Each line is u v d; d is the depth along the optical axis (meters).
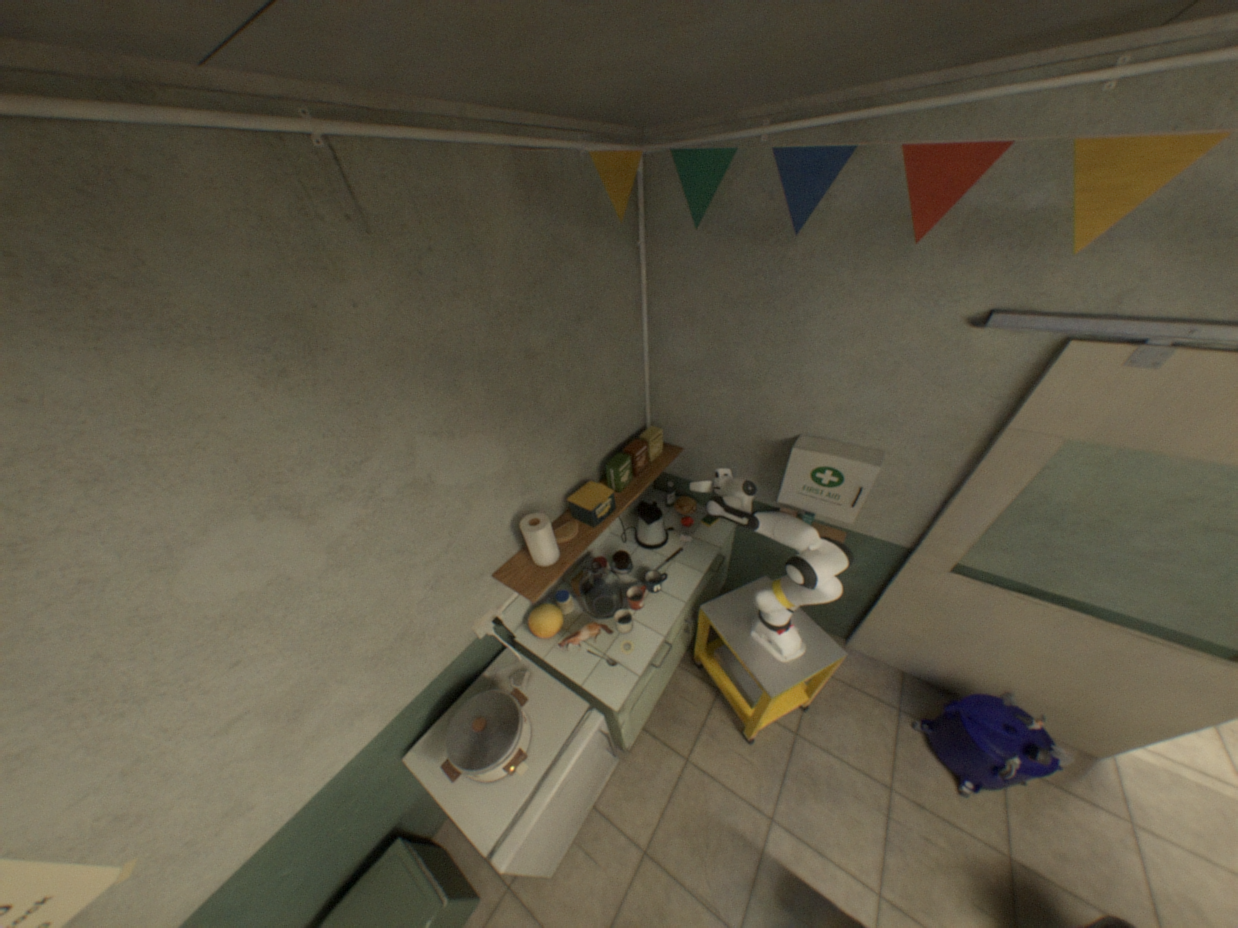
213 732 0.828
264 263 0.651
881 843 1.564
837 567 1.154
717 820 1.658
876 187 1.057
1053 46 0.771
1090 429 1.078
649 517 1.900
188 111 0.525
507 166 0.944
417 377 0.935
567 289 1.248
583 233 1.224
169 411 0.618
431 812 1.613
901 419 1.377
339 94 0.644
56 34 0.416
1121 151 0.498
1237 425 0.927
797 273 1.284
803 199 0.700
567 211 1.142
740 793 1.727
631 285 1.528
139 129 0.510
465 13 0.447
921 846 1.549
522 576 1.389
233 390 0.672
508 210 0.985
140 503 0.626
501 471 1.279
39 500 0.544
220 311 0.627
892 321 1.219
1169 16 0.660
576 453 1.605
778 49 0.653
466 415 1.090
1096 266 0.930
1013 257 0.995
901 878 1.482
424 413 0.982
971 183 0.582
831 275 1.235
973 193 0.967
